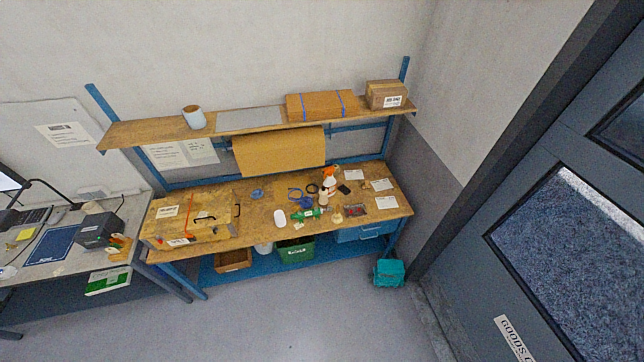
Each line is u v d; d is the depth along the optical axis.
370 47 1.336
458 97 1.184
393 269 1.900
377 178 1.853
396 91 1.296
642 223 0.718
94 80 1.175
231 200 1.478
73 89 1.185
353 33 1.264
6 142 1.274
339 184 1.812
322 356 1.806
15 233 1.485
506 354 1.304
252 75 1.315
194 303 2.059
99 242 1.378
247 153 1.415
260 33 1.175
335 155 1.903
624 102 0.715
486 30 0.977
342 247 2.217
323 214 1.626
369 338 1.883
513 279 1.190
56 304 1.853
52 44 1.042
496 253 1.270
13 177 1.335
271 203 1.690
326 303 2.057
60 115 1.231
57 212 1.548
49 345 1.856
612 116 0.750
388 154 2.026
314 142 1.462
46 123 1.246
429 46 1.336
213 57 1.210
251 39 1.186
